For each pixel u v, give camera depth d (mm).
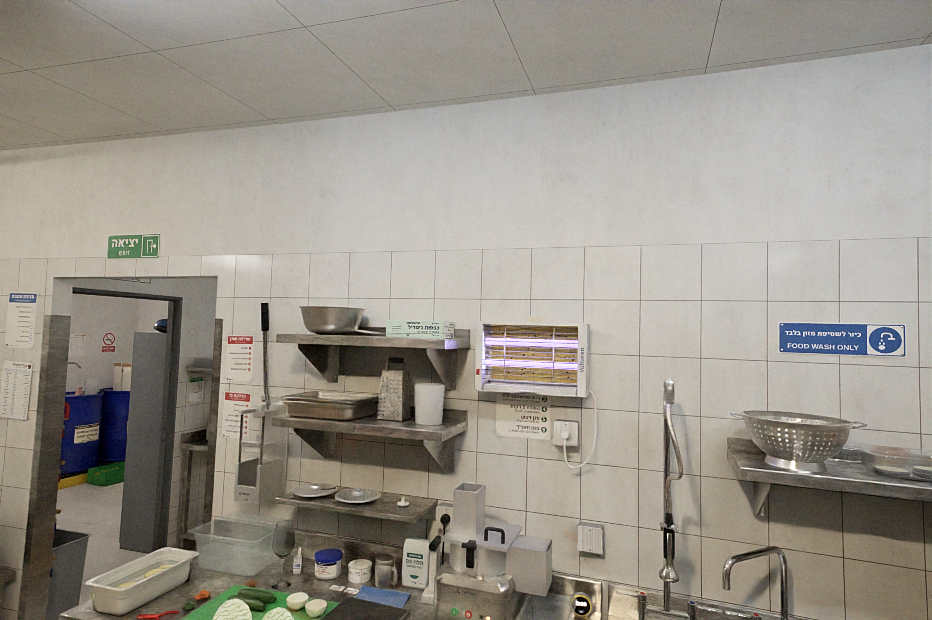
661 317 1946
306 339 2079
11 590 2878
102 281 3865
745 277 1868
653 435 1933
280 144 2512
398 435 1935
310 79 2068
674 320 1931
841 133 1805
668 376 1928
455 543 1719
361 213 2358
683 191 1946
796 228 1829
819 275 1801
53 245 2934
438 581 1704
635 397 1959
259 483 2253
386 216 2319
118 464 6813
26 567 2854
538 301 2090
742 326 1863
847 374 1762
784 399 1812
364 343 1999
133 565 2022
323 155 2436
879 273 1750
